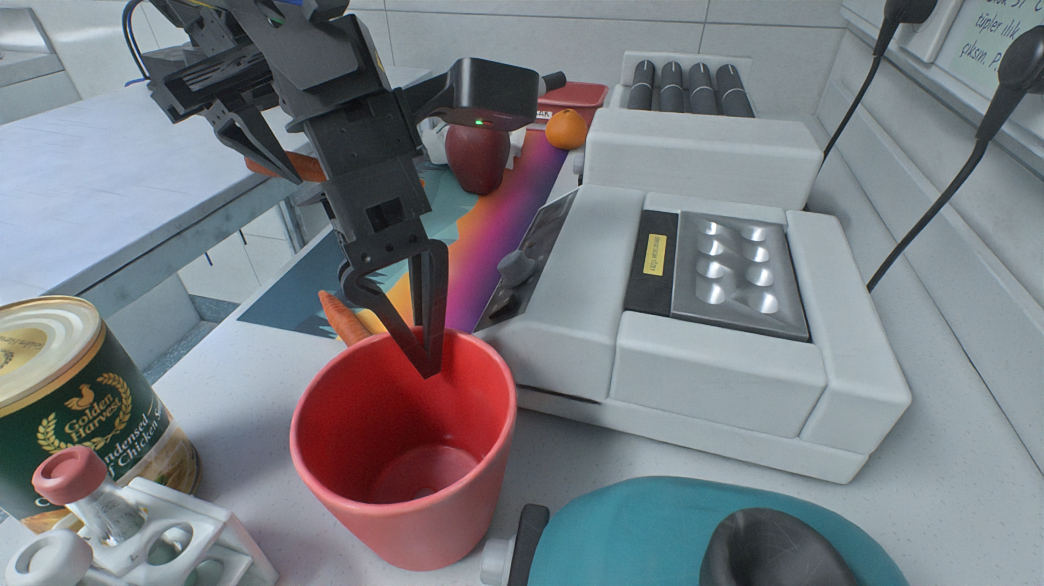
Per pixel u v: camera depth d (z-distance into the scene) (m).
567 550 0.184
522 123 0.279
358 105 0.241
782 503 0.182
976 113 0.443
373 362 0.272
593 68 0.924
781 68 0.846
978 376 0.368
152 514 0.218
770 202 0.458
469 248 0.508
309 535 0.279
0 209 0.521
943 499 0.292
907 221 0.495
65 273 0.428
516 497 0.296
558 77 0.289
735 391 0.267
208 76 0.420
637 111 0.507
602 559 0.168
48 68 1.213
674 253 0.339
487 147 0.542
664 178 0.468
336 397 0.258
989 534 0.276
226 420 0.342
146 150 0.644
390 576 0.262
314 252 0.505
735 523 0.147
